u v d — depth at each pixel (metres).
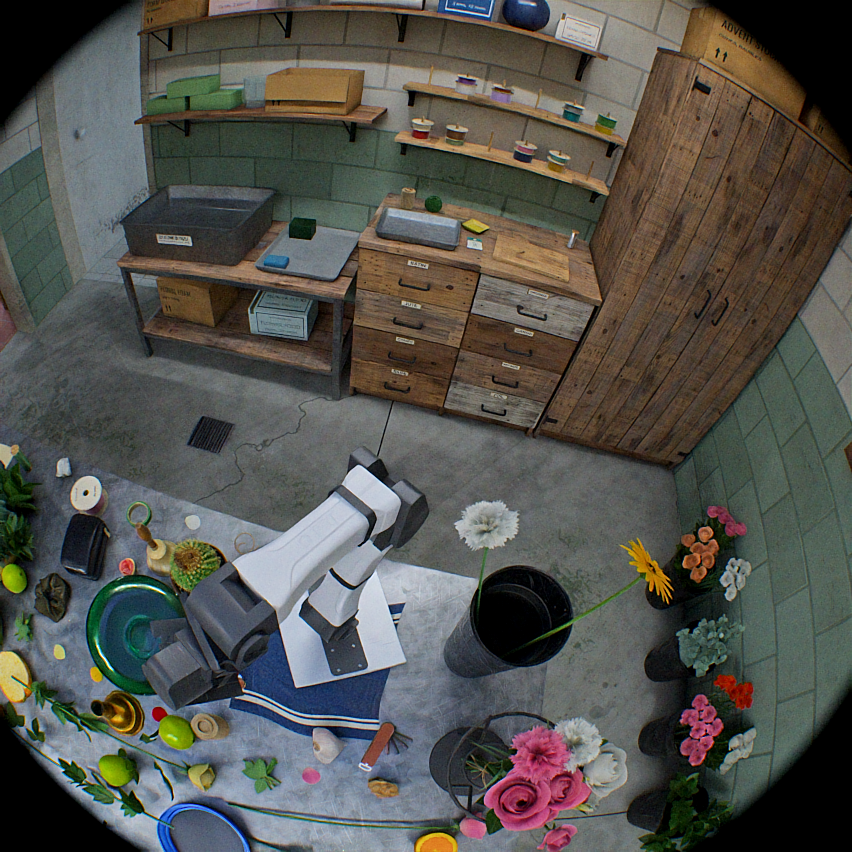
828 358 1.187
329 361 2.176
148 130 1.720
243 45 1.389
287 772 0.614
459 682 0.774
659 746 1.244
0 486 0.712
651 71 1.206
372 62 1.456
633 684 1.584
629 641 1.712
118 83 2.104
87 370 2.185
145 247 1.779
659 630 1.750
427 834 0.545
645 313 1.620
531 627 0.691
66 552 0.711
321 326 2.319
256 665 0.735
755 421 1.654
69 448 1.868
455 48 1.362
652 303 1.578
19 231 1.858
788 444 1.391
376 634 0.802
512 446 2.288
